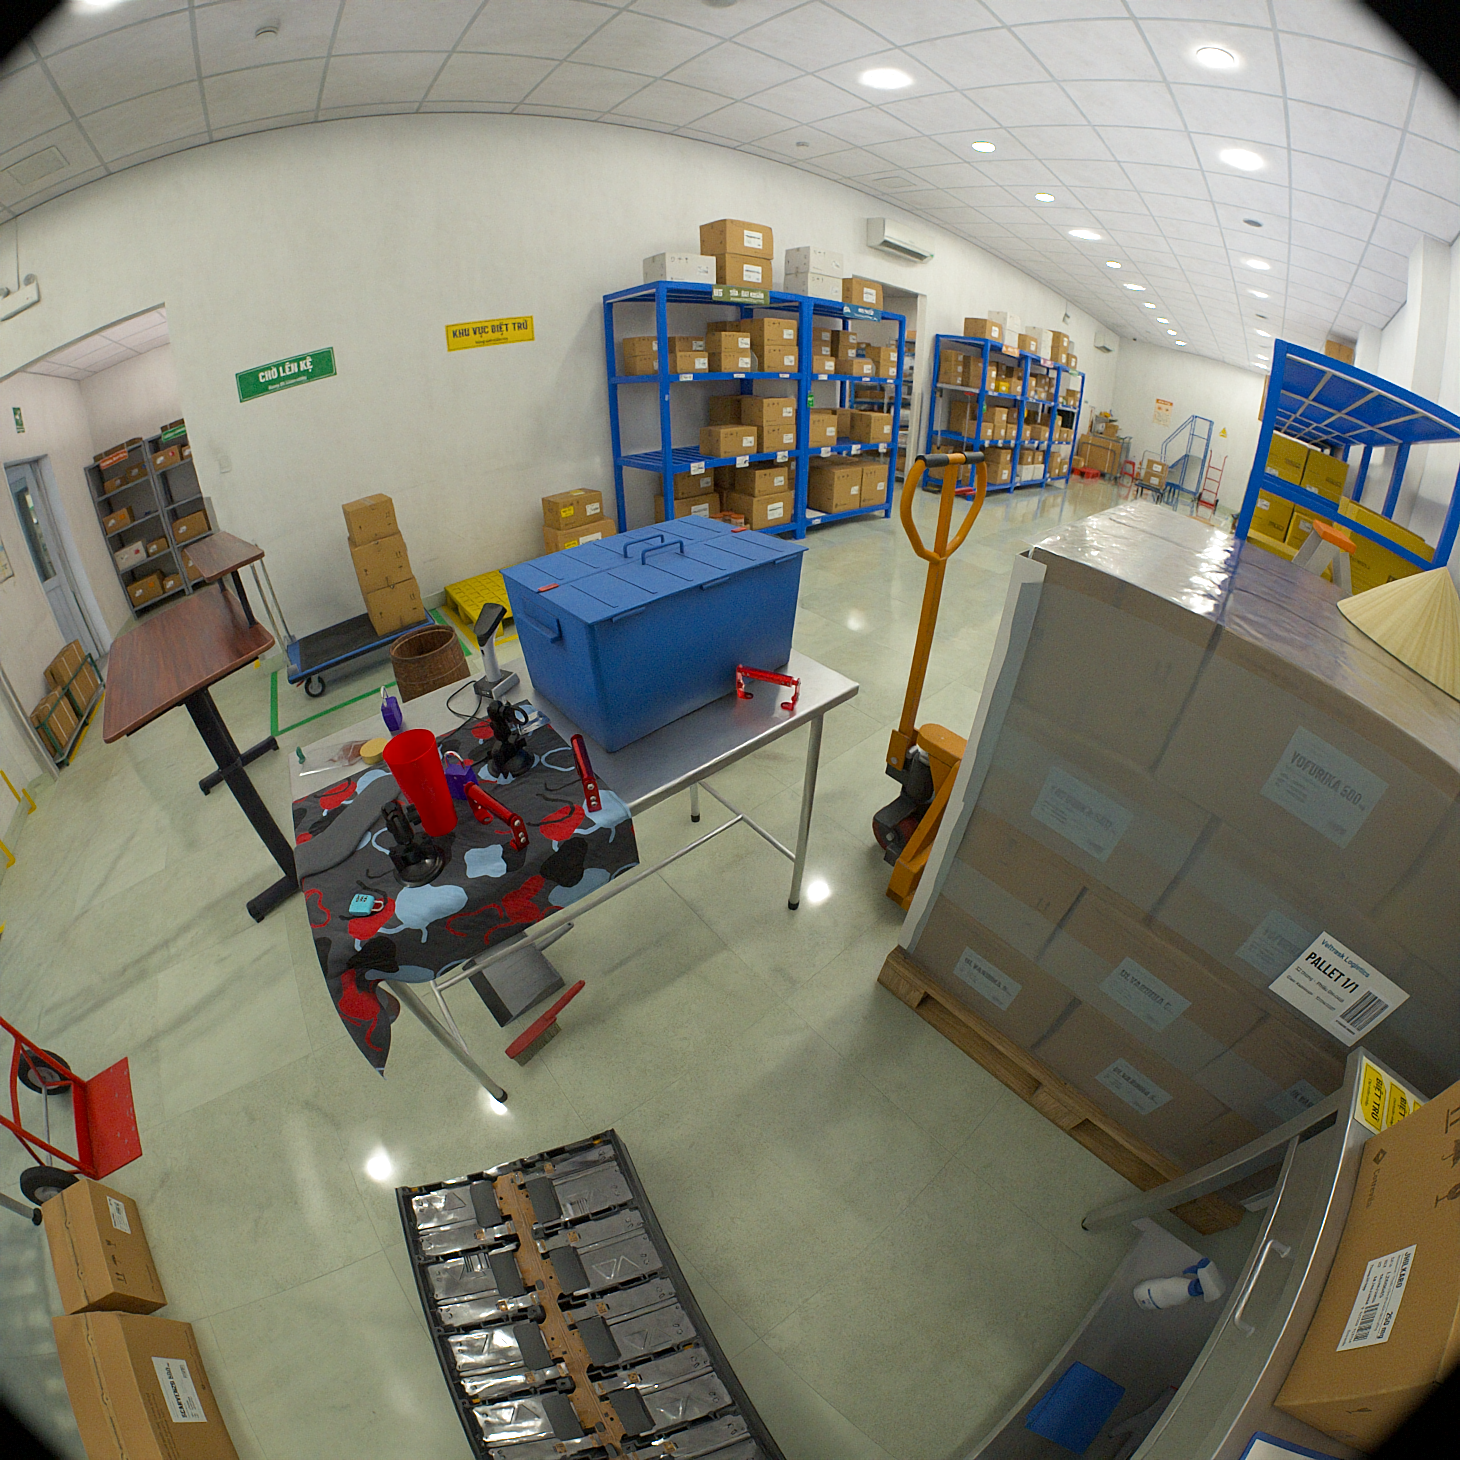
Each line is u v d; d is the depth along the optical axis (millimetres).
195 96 685
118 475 3758
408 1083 1146
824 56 1528
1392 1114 245
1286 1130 404
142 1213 627
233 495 2319
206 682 1145
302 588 2863
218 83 695
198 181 1195
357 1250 771
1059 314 6817
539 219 2568
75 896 1415
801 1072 1218
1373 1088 285
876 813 1764
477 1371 540
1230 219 1879
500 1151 1036
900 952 1334
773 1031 1313
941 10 965
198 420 1972
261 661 2857
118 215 984
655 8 1133
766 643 1136
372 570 2596
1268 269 2313
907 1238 862
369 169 1781
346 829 817
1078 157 2015
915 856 1517
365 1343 591
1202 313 4612
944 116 1993
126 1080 913
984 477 1297
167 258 1350
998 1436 374
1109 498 7295
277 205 1593
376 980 726
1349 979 429
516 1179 887
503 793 903
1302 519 2962
